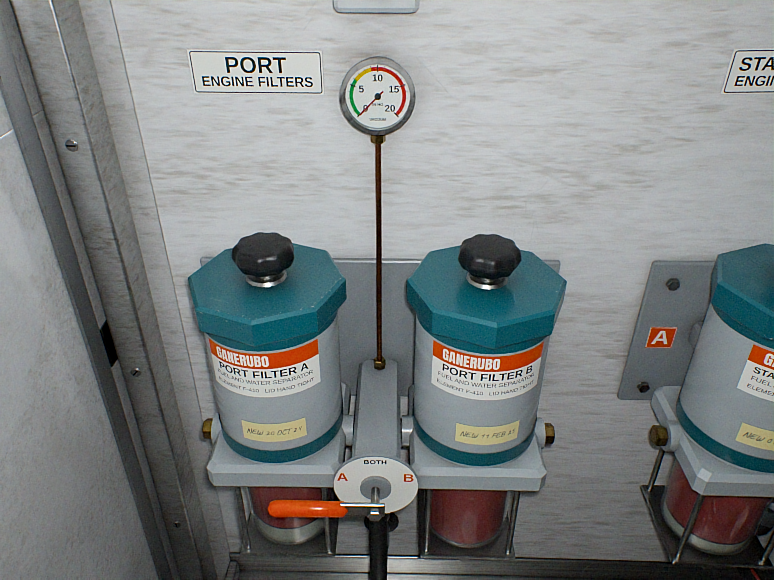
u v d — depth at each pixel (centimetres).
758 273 60.9
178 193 67.5
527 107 61.8
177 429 85.3
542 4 56.9
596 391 81.2
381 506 62.2
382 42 58.9
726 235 68.9
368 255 71.1
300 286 59.2
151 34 59.0
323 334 60.0
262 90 61.3
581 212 67.7
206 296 57.8
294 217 68.8
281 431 62.8
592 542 97.5
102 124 63.0
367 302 73.4
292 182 66.6
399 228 69.2
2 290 54.8
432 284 59.4
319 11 57.6
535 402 63.7
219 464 65.5
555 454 87.5
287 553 74.9
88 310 69.0
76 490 67.9
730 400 62.4
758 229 68.4
